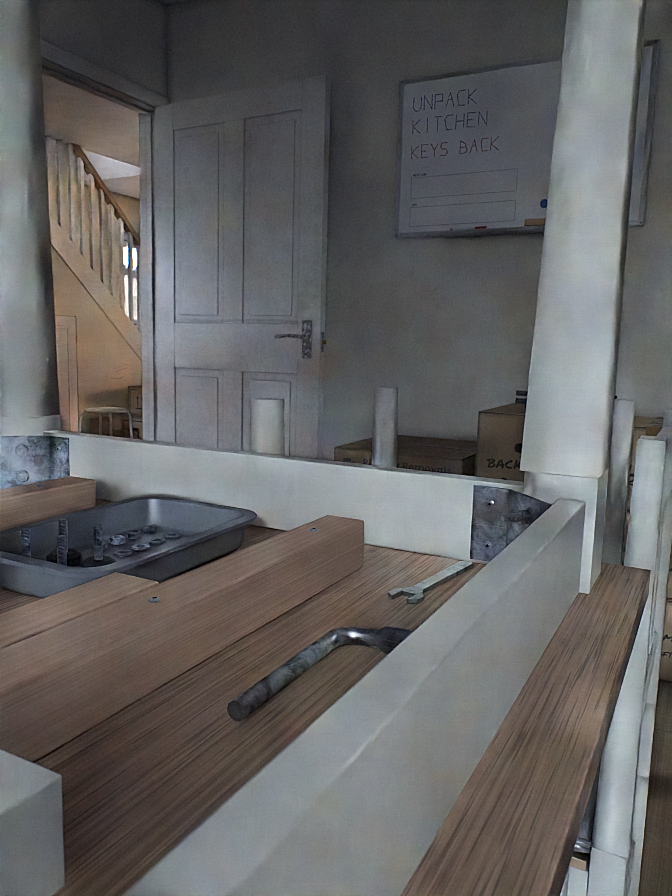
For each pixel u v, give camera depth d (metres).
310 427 2.937
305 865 0.196
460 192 2.666
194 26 3.145
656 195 2.374
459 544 0.696
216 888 0.166
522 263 2.602
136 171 6.515
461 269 2.710
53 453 0.946
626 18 0.557
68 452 0.934
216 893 0.164
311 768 0.213
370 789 0.233
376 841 0.242
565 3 2.438
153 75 3.171
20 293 0.913
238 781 0.338
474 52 2.597
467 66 2.614
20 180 0.904
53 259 5.407
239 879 0.169
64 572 0.527
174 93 3.236
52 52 2.681
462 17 2.603
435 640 0.308
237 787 0.334
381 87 2.776
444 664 0.291
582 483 0.601
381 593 0.599
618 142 0.567
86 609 0.427
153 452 0.867
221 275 3.087
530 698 0.425
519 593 0.404
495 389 2.700
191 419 3.255
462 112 2.630
